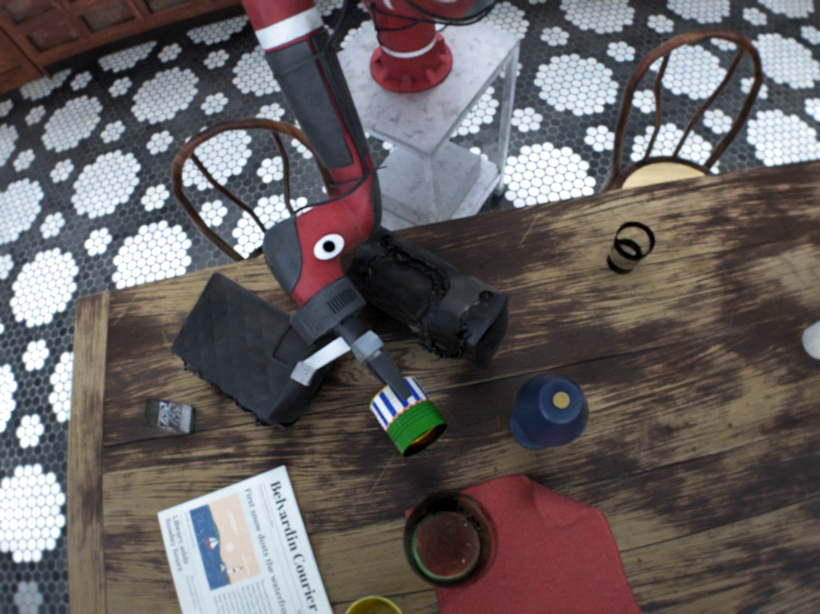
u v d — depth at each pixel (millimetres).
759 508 796
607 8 2281
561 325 954
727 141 1291
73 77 2508
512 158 2002
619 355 923
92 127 2334
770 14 2201
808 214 985
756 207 1003
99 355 1028
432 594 807
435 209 1331
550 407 671
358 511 869
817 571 742
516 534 829
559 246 1014
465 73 1185
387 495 874
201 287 1062
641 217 1020
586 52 2181
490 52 1204
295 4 582
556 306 969
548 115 2065
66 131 2351
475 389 927
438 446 897
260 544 856
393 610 795
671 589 768
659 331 930
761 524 785
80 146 2296
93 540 886
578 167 1958
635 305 953
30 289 2020
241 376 847
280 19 585
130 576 857
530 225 1038
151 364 1008
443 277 813
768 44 2126
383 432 915
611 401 893
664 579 775
